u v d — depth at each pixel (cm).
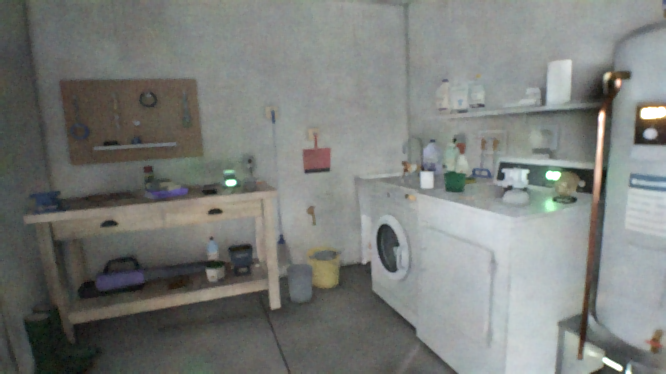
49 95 238.9
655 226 112.6
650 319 116.2
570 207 148.5
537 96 201.1
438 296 183.8
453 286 171.4
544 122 206.1
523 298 145.5
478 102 229.5
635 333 120.8
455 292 170.3
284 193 308.6
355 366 192.3
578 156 188.6
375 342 213.6
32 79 231.5
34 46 231.8
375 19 316.6
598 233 157.9
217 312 259.0
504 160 214.2
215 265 254.2
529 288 145.9
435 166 264.3
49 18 232.6
